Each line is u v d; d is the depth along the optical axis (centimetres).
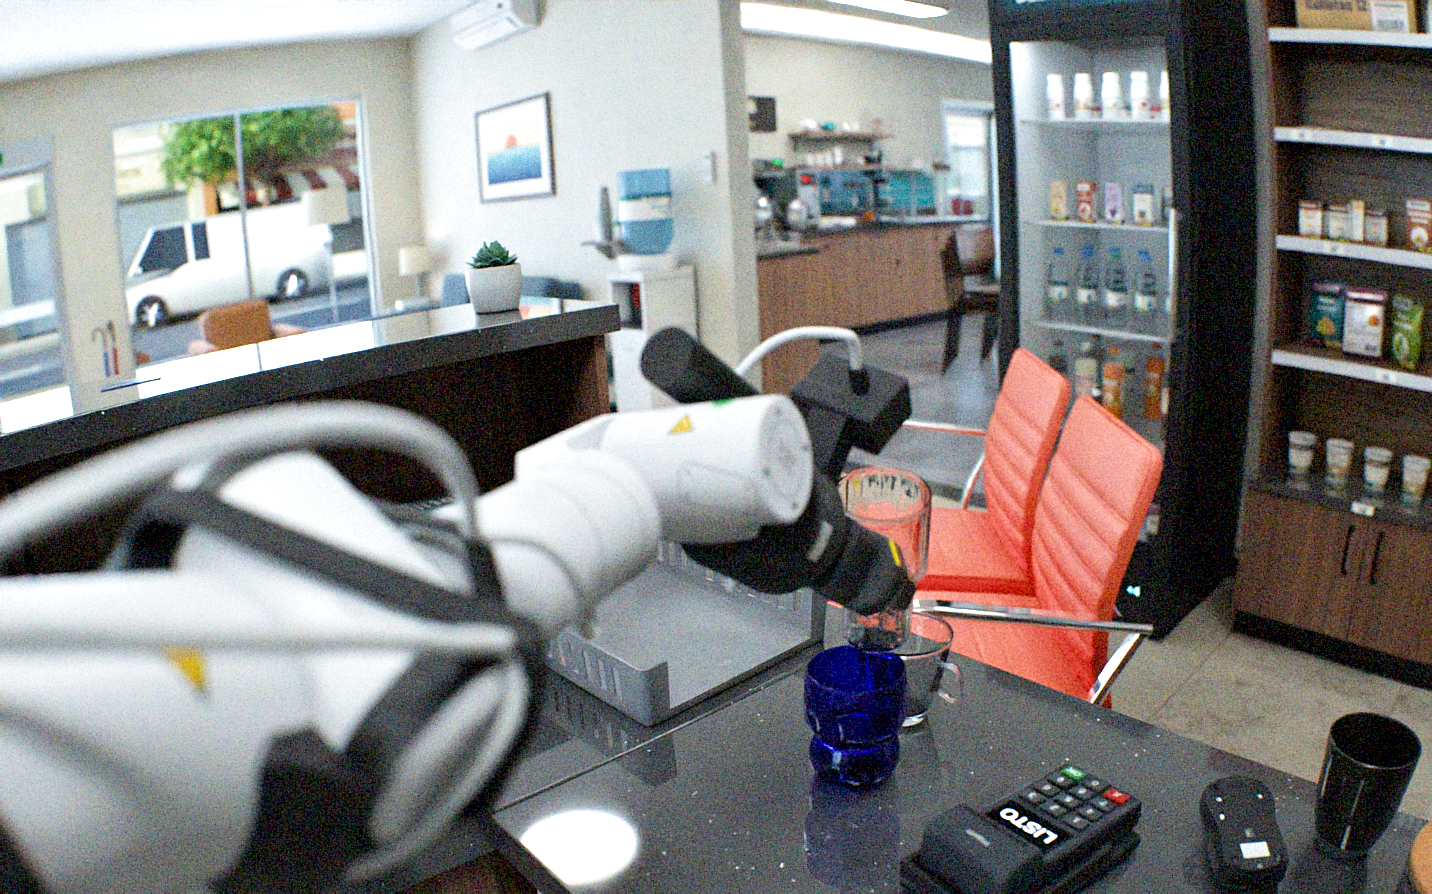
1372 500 207.1
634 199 449.3
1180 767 72.0
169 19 461.0
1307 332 247.2
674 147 464.2
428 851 71.1
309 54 632.1
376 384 133.4
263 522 26.3
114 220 564.5
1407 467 203.8
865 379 59.7
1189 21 201.9
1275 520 229.2
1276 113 210.5
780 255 495.8
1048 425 190.9
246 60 600.9
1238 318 249.1
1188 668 235.2
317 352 112.0
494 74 586.3
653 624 107.2
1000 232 261.2
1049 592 171.6
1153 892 58.2
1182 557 247.1
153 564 25.2
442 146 666.7
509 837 71.9
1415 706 195.2
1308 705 207.2
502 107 581.8
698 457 47.5
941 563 205.2
